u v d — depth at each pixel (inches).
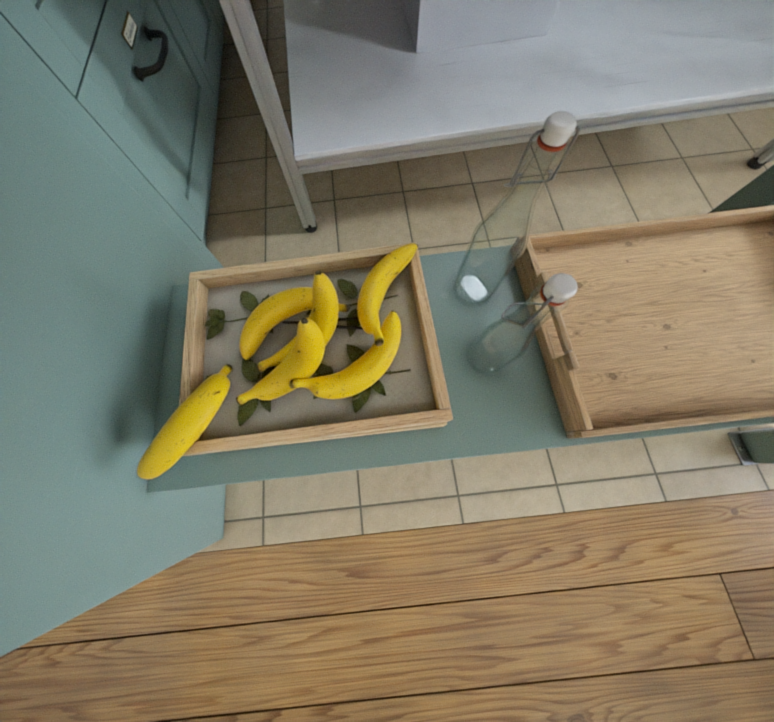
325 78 27.35
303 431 14.46
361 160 25.75
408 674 20.79
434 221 32.76
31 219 12.62
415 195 34.01
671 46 26.54
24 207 12.41
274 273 17.88
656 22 27.68
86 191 15.35
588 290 19.28
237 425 15.74
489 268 20.39
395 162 35.72
